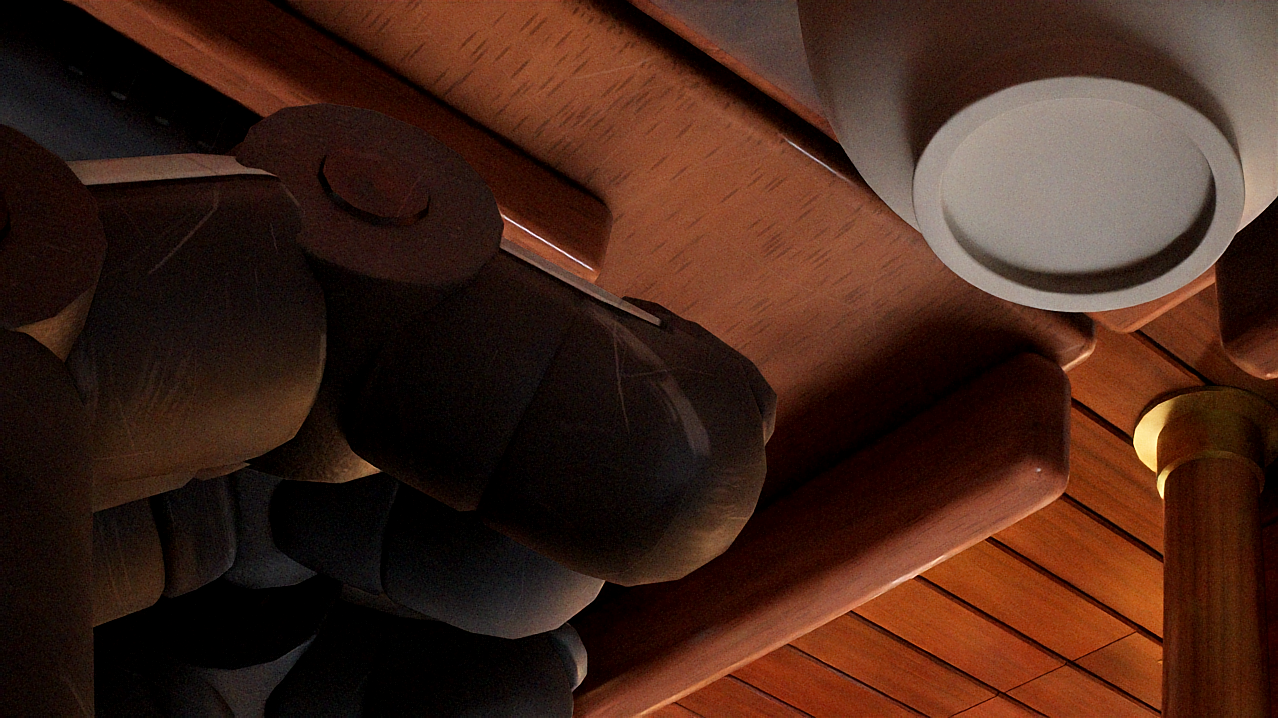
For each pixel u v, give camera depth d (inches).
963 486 12.18
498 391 4.48
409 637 6.73
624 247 12.41
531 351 4.50
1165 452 65.23
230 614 6.73
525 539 4.69
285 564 6.57
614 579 4.72
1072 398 66.64
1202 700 57.94
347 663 6.68
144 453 4.20
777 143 11.50
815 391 13.28
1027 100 7.75
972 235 8.56
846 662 82.87
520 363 4.49
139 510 5.98
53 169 4.09
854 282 12.32
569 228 11.71
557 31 11.02
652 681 14.62
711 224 12.11
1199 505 62.78
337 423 4.64
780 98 11.20
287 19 11.06
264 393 4.30
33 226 3.93
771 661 83.78
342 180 4.53
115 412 4.05
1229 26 7.73
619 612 15.38
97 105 10.74
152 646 6.60
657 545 4.57
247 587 6.63
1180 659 59.52
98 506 5.30
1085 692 81.95
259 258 4.24
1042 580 75.52
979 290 12.20
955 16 7.92
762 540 13.99
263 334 4.24
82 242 3.96
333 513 6.20
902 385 13.07
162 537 6.07
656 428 4.50
